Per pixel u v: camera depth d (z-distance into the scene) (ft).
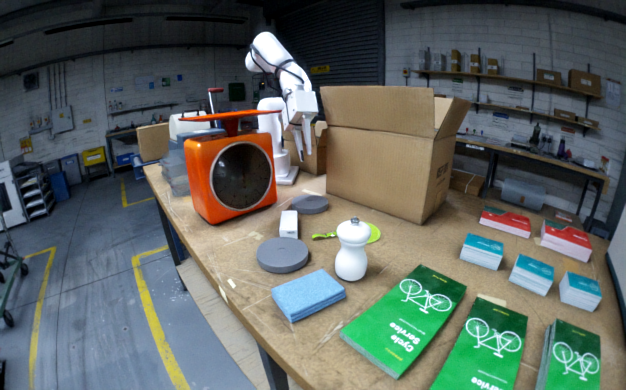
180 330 3.825
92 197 10.034
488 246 1.336
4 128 7.665
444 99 2.223
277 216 2.090
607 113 4.237
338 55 12.858
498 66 7.272
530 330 0.788
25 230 6.289
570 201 6.224
